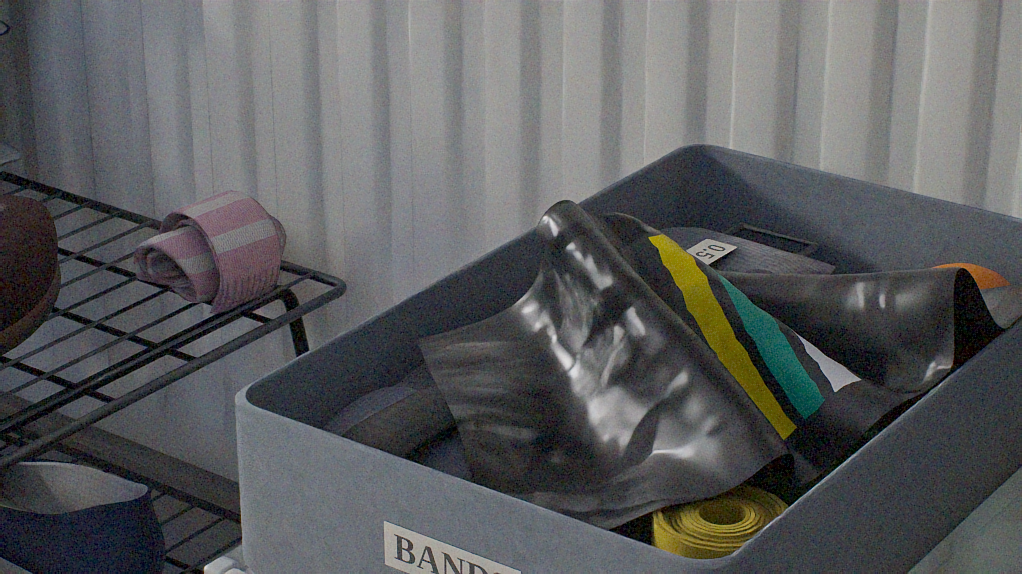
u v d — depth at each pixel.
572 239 0.895
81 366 1.499
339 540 0.854
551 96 1.202
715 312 0.903
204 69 1.350
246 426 0.863
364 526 0.843
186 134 1.373
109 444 1.648
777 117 1.114
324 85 1.296
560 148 1.210
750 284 0.931
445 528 0.819
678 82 1.141
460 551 0.818
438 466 0.870
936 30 1.046
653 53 1.144
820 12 1.088
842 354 0.911
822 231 1.084
